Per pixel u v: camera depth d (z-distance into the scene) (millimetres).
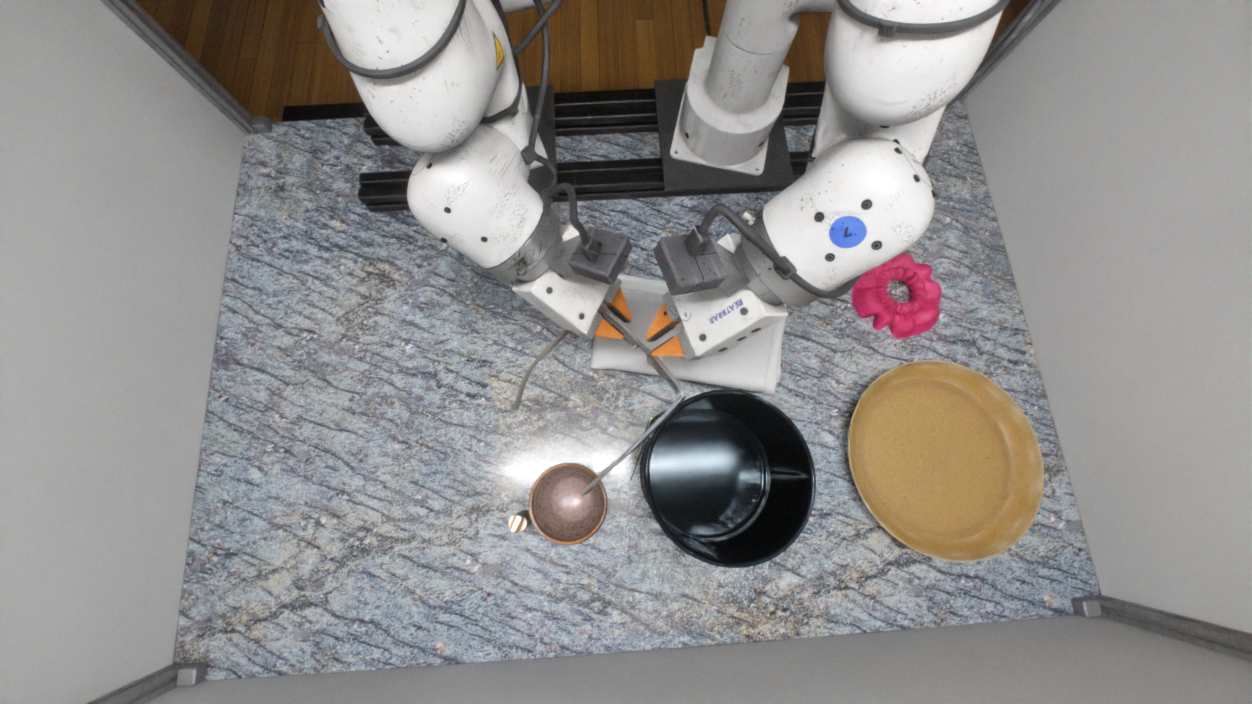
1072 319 609
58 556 451
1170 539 513
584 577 590
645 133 745
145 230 561
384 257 690
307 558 592
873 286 669
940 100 252
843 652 527
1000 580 594
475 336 663
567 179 678
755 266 337
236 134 718
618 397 645
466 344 660
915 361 630
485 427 633
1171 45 486
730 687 465
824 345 665
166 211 591
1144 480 536
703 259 313
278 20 1737
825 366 658
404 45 259
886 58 242
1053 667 457
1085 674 439
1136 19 515
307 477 615
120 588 507
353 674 553
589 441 630
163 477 566
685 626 578
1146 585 538
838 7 258
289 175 721
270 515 604
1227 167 448
